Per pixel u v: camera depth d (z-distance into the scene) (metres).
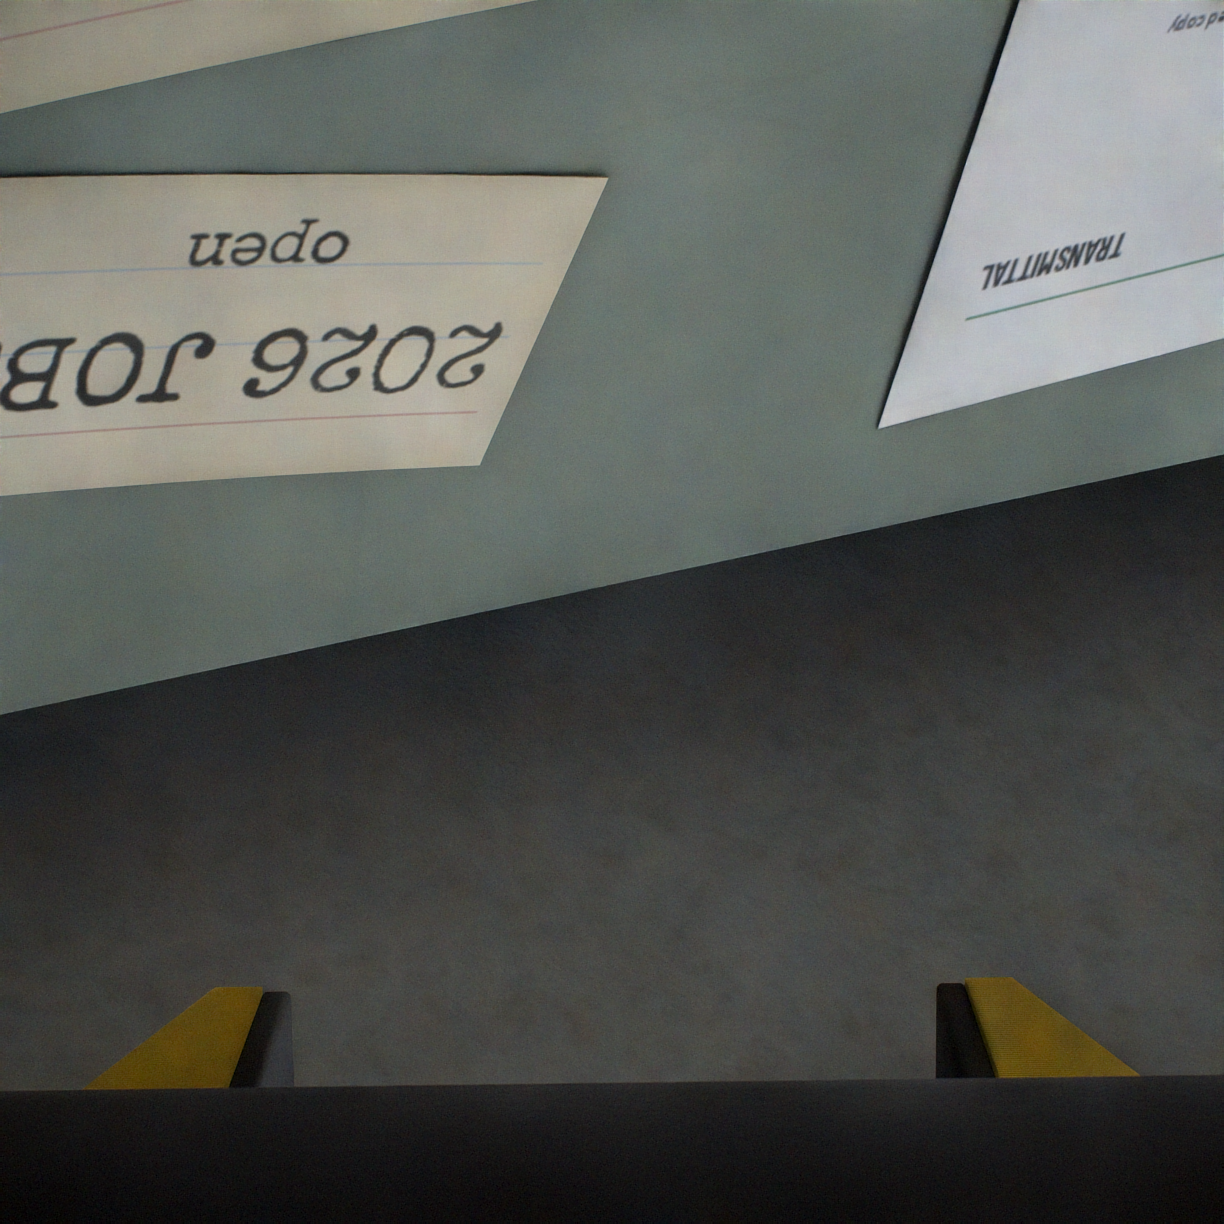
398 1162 0.076
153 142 0.329
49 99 0.316
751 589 0.485
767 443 0.429
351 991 0.409
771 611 0.483
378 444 0.385
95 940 0.404
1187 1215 0.073
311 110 0.337
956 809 0.463
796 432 0.431
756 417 0.423
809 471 0.440
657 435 0.415
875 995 0.433
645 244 0.383
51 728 0.427
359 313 0.365
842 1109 0.079
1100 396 0.464
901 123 0.391
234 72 0.328
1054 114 0.404
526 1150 0.076
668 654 0.470
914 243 0.411
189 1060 0.192
